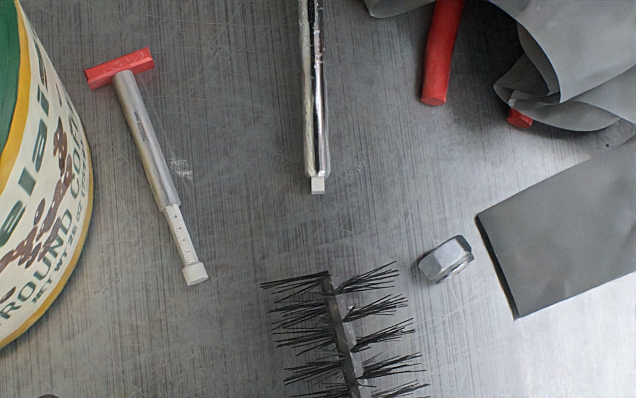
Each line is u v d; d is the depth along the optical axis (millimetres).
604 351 439
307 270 446
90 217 445
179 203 445
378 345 440
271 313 442
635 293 444
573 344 440
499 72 461
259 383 437
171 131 456
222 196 451
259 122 457
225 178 453
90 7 467
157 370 438
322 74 451
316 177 445
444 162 454
